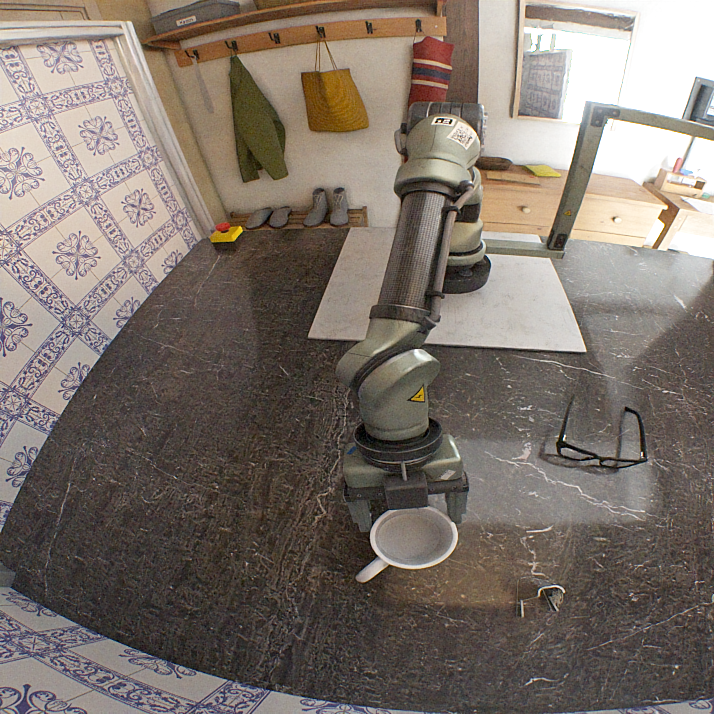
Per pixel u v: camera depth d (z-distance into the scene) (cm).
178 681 23.2
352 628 31.9
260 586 36.8
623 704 17.8
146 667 24.6
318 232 96.6
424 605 33.4
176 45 103.4
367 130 147.3
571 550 35.7
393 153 157.6
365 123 140.7
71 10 58.0
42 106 39.6
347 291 74.8
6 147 37.3
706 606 24.2
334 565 38.6
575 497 41.0
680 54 72.2
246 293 79.5
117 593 35.3
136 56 49.3
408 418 25.4
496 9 79.0
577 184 51.4
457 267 68.6
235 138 148.1
